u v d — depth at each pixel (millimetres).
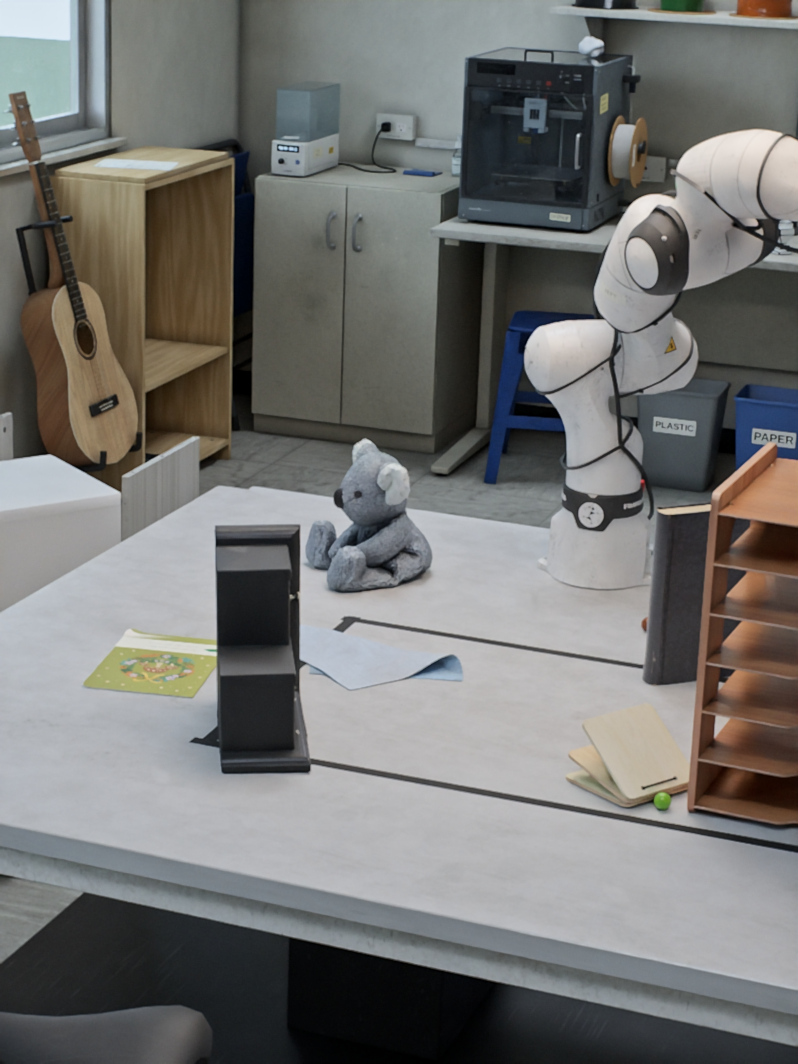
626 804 2533
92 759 2620
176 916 3372
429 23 6880
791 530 2563
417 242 6609
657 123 6723
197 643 2997
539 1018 3118
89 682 2848
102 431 5821
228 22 7007
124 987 3161
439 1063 2994
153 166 6076
